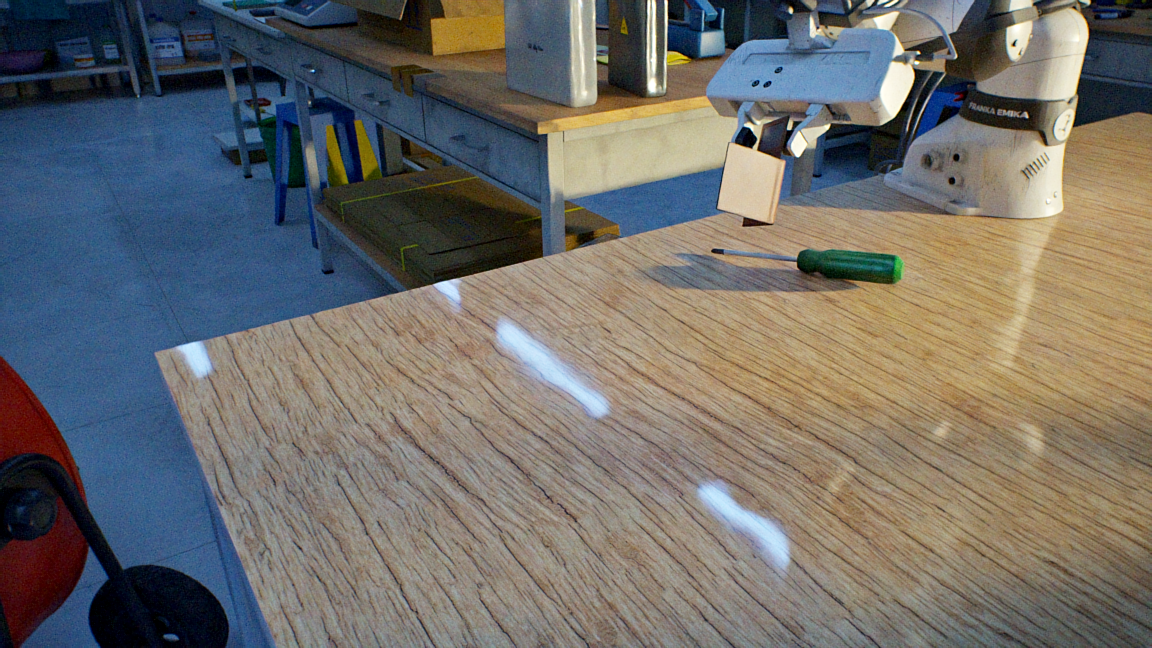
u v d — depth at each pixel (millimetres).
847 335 784
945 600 490
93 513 1749
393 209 2483
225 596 1537
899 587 499
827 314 824
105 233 3226
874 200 1127
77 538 1160
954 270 916
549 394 697
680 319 818
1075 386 699
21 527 1000
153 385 2209
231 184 3765
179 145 4377
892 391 696
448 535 544
